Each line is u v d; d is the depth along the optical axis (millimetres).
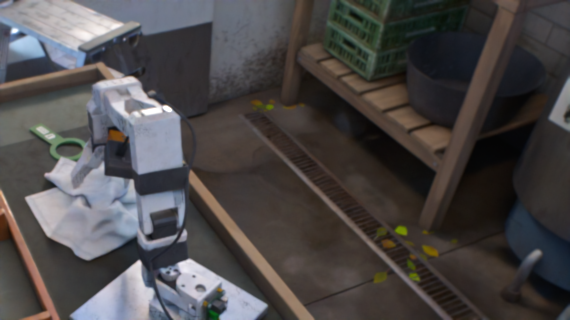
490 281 2114
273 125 2764
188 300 758
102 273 902
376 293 2076
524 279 1992
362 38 2419
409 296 2067
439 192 2167
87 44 1634
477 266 2163
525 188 1896
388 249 2220
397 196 2427
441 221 2263
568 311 1799
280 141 2679
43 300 829
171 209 760
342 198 2415
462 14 2428
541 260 1944
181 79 2646
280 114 2828
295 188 2460
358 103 2429
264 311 837
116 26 1749
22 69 2322
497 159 2595
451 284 2102
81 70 1255
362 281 2114
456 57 2422
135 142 692
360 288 2091
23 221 980
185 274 774
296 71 2752
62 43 1678
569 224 1777
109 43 1667
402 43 2399
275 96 2935
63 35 1710
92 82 1280
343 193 2436
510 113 2164
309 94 2948
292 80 2775
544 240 1912
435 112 2211
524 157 1926
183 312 786
